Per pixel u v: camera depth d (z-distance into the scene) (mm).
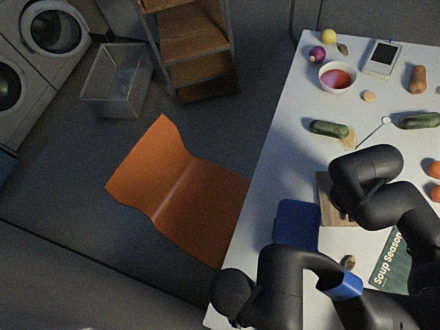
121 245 1792
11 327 399
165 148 1266
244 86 2186
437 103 1091
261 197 1036
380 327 437
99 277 1162
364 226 657
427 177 979
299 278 448
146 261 1726
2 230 1409
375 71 1165
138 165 1173
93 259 1705
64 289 733
